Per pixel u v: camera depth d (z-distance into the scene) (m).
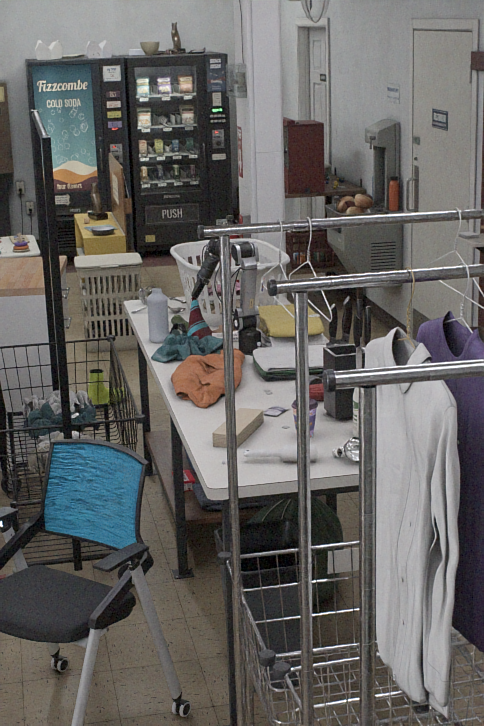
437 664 2.251
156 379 4.485
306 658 2.397
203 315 5.158
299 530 2.321
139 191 10.730
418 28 7.200
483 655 3.275
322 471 3.495
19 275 5.950
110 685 3.995
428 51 7.069
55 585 3.628
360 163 8.674
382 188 8.095
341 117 9.058
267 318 4.746
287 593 3.824
